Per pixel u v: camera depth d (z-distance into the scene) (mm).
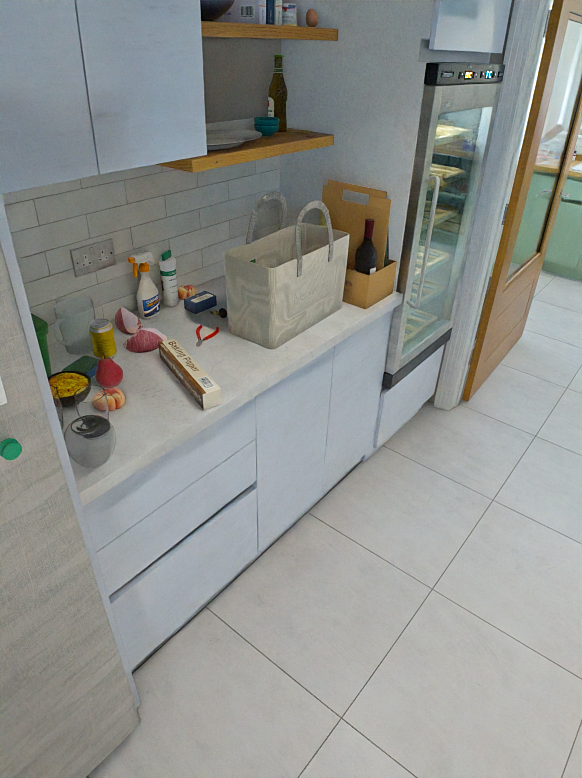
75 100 1084
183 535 1532
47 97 1037
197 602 1738
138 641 1551
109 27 1078
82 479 1147
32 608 989
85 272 1621
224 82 1779
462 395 3071
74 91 1075
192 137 1354
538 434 2783
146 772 1440
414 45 1616
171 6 1167
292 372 1604
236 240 2107
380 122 1796
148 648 1608
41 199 1436
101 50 1084
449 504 2348
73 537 1008
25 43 966
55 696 1136
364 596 1948
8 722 1047
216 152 1569
